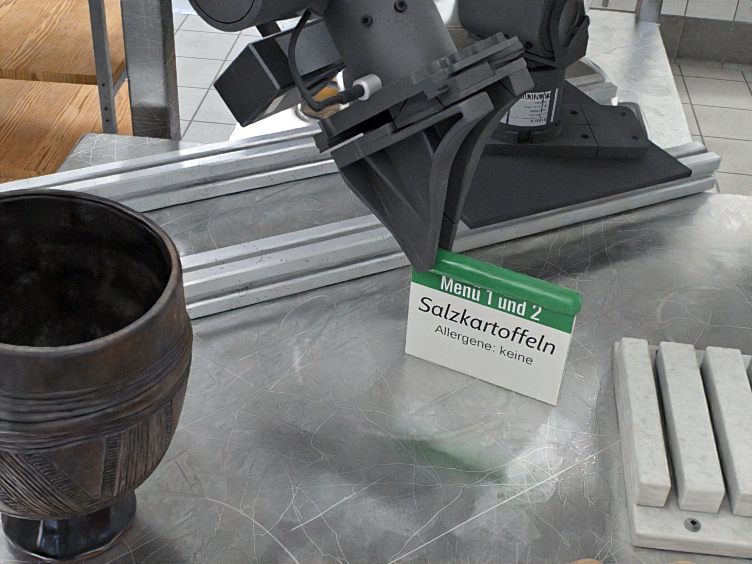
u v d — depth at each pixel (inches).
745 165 107.39
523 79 20.86
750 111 117.94
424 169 21.62
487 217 27.77
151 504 21.00
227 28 19.07
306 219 29.91
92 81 75.16
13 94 90.66
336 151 22.00
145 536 20.33
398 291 27.30
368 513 21.10
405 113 20.62
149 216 29.64
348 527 20.78
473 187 29.01
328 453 22.42
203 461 22.04
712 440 21.61
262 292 26.38
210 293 25.90
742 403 22.59
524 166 30.12
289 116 51.96
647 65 59.31
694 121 115.07
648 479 20.62
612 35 62.68
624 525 21.15
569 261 28.82
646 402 22.48
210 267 26.07
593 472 22.33
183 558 19.95
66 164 31.79
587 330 26.34
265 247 26.57
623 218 30.80
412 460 22.37
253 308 26.41
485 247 29.18
